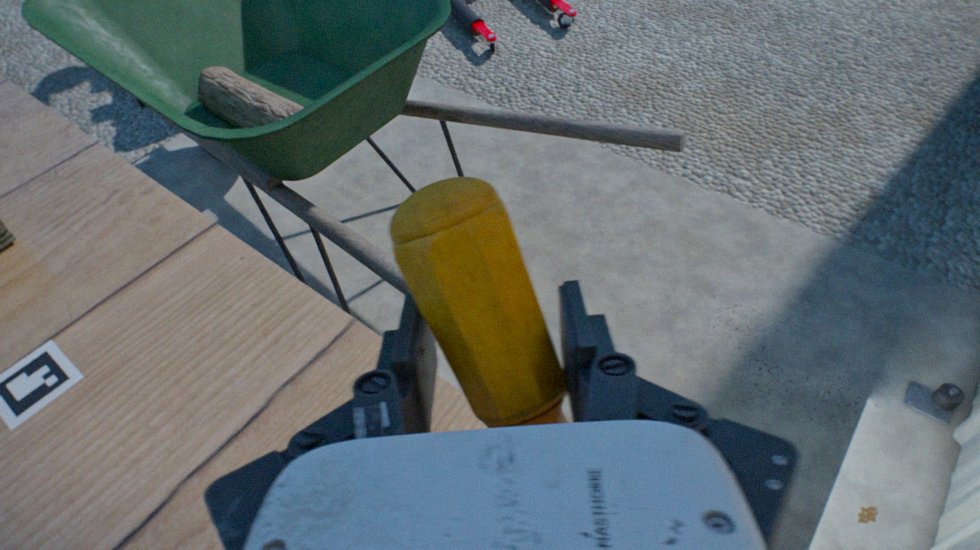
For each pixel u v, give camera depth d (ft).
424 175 6.322
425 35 4.149
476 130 6.756
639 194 5.972
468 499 0.388
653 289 5.222
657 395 0.532
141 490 1.394
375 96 4.293
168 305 1.739
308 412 1.499
